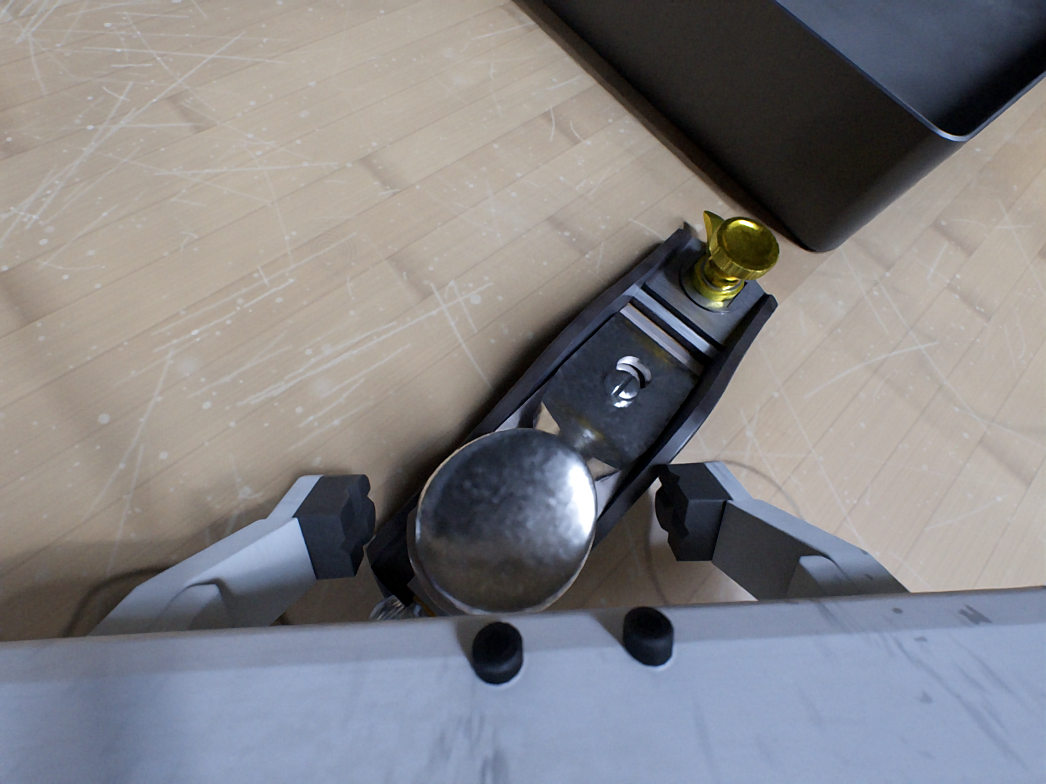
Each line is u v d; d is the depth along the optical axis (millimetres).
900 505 136
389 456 121
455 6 189
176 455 114
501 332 138
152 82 153
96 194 136
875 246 172
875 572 68
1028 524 139
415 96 168
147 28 162
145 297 127
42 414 113
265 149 150
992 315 168
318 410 122
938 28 228
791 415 142
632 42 172
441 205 152
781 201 163
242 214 140
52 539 104
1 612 98
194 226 137
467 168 159
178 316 126
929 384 153
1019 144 207
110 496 109
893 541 131
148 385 119
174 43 161
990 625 51
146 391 118
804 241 165
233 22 168
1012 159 203
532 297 144
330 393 124
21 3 158
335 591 108
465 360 133
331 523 84
